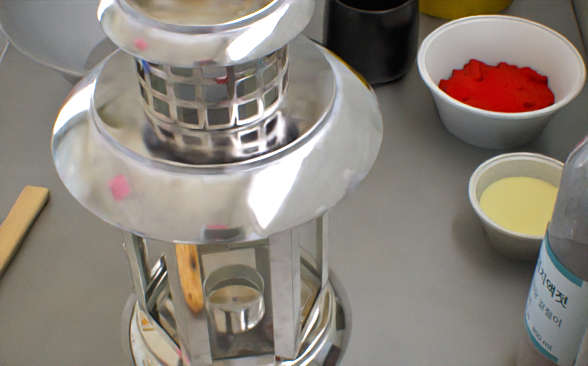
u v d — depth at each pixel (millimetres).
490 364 671
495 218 738
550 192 758
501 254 745
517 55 883
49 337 693
